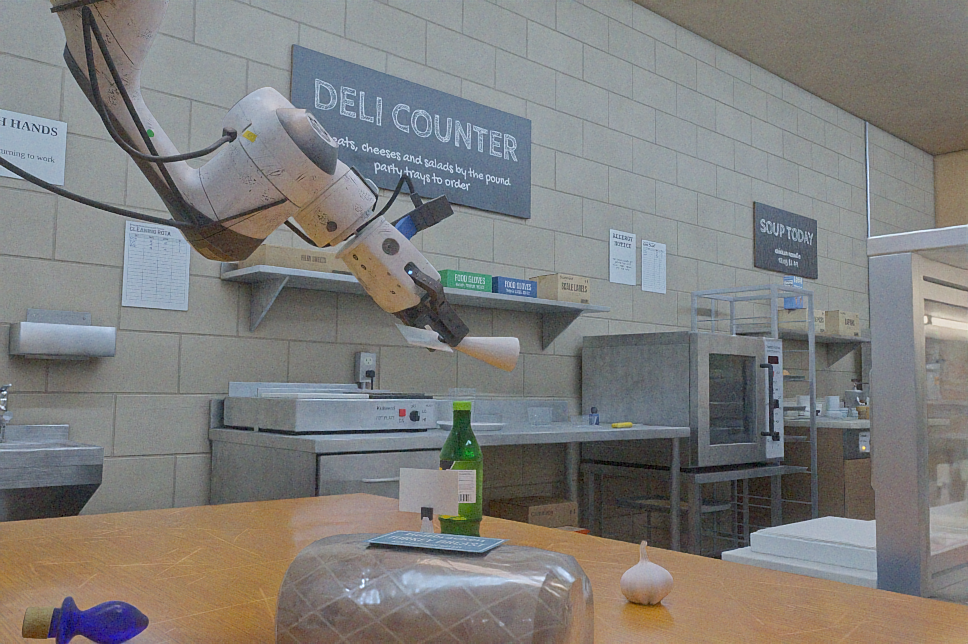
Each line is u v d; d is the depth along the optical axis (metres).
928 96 5.961
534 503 3.554
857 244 6.309
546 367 3.981
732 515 4.841
